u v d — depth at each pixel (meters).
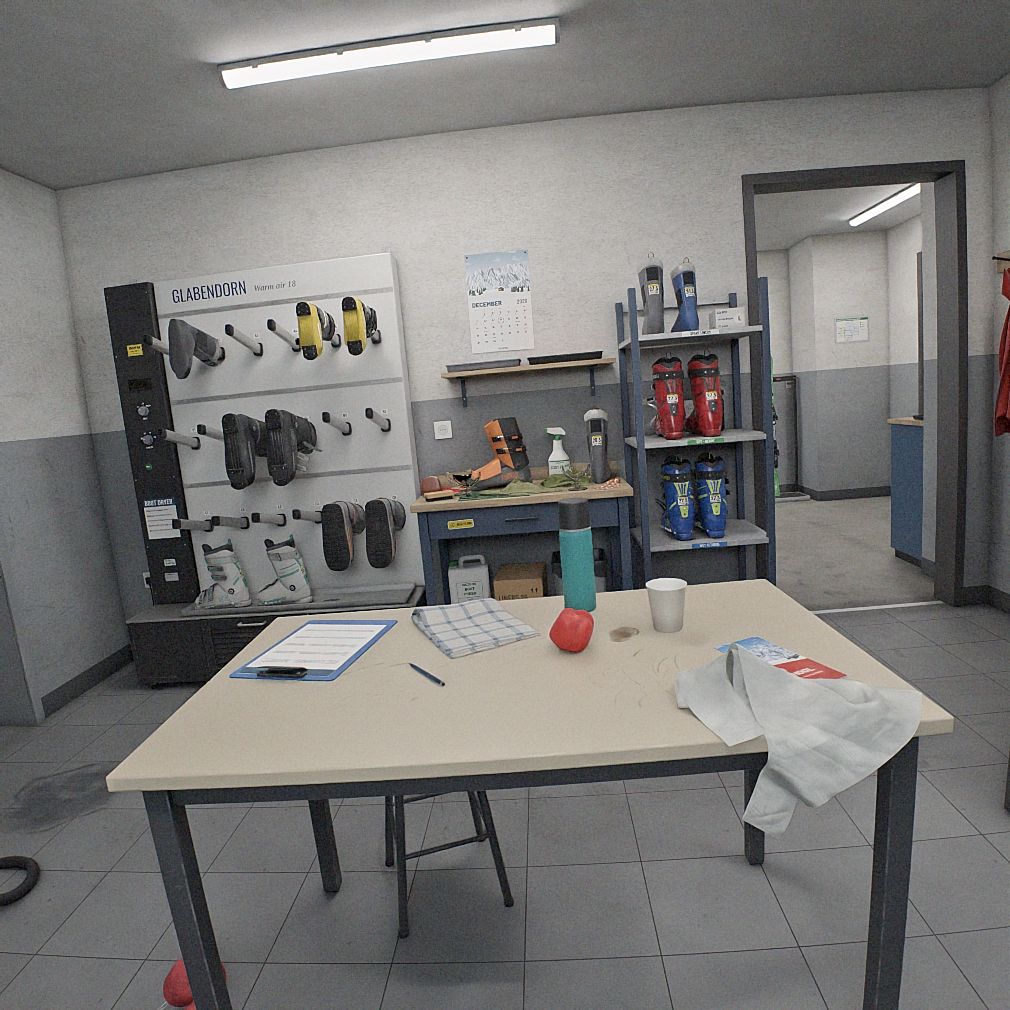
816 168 2.852
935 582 3.272
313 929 1.498
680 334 2.569
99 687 3.088
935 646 2.713
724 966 1.298
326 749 0.922
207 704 1.103
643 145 2.881
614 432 3.097
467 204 2.967
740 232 2.918
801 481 6.462
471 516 2.686
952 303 2.941
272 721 1.022
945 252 2.951
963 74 2.612
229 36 1.981
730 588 1.482
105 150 2.691
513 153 2.919
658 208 2.922
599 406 3.081
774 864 1.575
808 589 3.624
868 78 2.632
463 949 1.410
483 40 2.091
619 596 1.501
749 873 1.555
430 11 1.969
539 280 3.004
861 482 6.036
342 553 2.725
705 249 2.939
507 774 0.910
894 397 5.813
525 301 3.021
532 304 3.023
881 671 0.998
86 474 3.185
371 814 1.940
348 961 1.398
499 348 3.062
